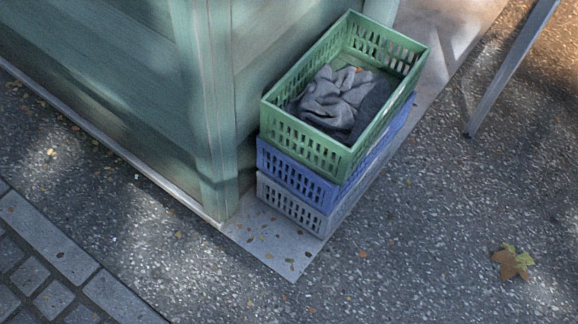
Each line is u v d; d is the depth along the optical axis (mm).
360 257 1409
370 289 1360
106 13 1003
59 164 1528
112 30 1031
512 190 1555
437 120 1693
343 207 1404
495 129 1685
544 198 1544
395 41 1278
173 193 1457
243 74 1078
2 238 1394
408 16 1970
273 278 1364
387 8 1395
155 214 1452
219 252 1398
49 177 1501
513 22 1994
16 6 1284
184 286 1339
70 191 1479
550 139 1674
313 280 1366
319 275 1375
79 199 1466
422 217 1488
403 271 1392
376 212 1490
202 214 1423
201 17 791
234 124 1118
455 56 1860
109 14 998
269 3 1003
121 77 1165
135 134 1380
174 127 1184
